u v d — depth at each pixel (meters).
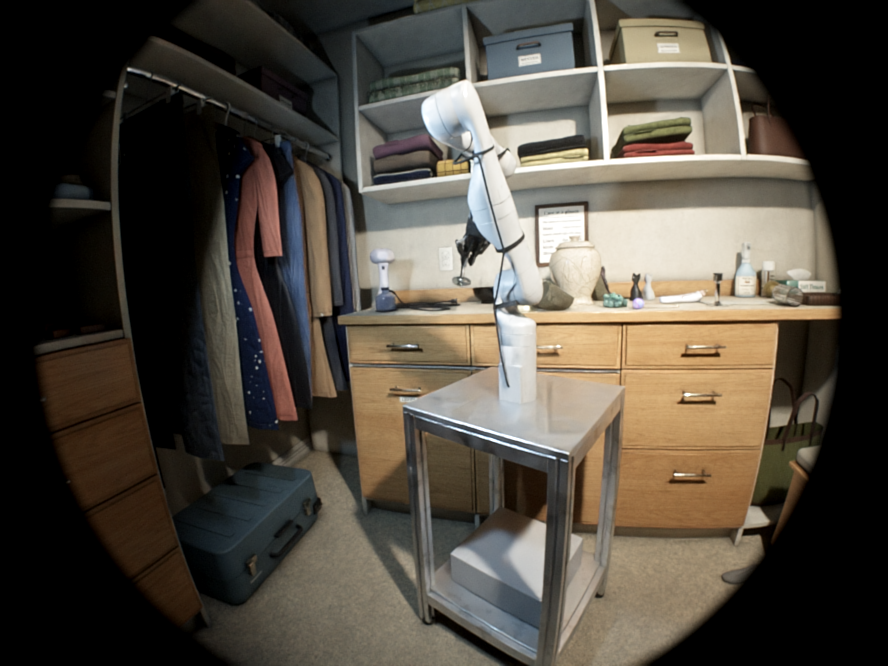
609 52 1.383
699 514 1.107
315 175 1.369
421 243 1.801
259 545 1.114
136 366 0.800
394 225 1.828
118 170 0.791
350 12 1.635
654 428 1.118
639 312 1.071
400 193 1.585
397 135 1.755
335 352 1.552
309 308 1.452
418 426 0.860
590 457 1.191
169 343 0.953
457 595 0.918
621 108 1.456
